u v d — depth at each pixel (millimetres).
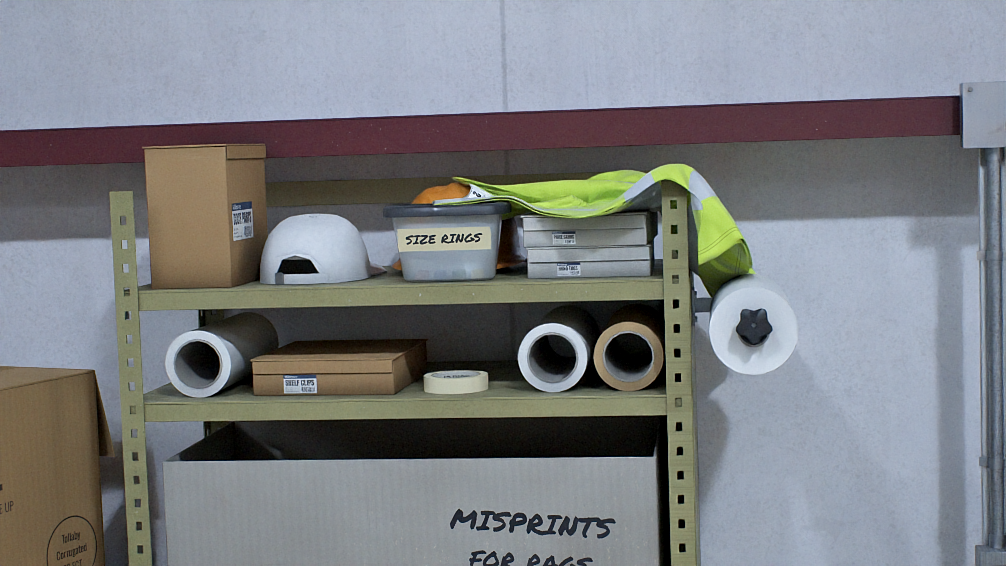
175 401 2659
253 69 3066
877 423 2979
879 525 2994
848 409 2983
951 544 2981
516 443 3007
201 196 2647
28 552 2770
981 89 2673
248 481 2665
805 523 3010
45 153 2921
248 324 2869
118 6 3087
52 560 2822
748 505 3021
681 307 2537
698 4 2955
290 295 2615
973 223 2929
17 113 3129
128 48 3092
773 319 2432
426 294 2588
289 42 3053
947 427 2964
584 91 2994
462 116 2824
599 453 2990
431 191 2822
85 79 3107
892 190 2941
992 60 2901
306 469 2652
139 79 3094
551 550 2613
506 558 2623
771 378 2996
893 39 2919
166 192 2655
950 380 2957
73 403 2865
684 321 2538
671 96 2975
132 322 2648
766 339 2435
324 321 3090
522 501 2612
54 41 3108
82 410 2885
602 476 2593
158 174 2654
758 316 2397
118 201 2633
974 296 2939
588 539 2604
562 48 2992
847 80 2934
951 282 2942
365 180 3046
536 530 2613
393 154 3047
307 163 3068
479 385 2656
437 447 3026
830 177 2952
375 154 2849
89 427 2902
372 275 2814
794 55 2942
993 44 2898
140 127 2897
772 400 2999
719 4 2951
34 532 2783
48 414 2810
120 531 3175
